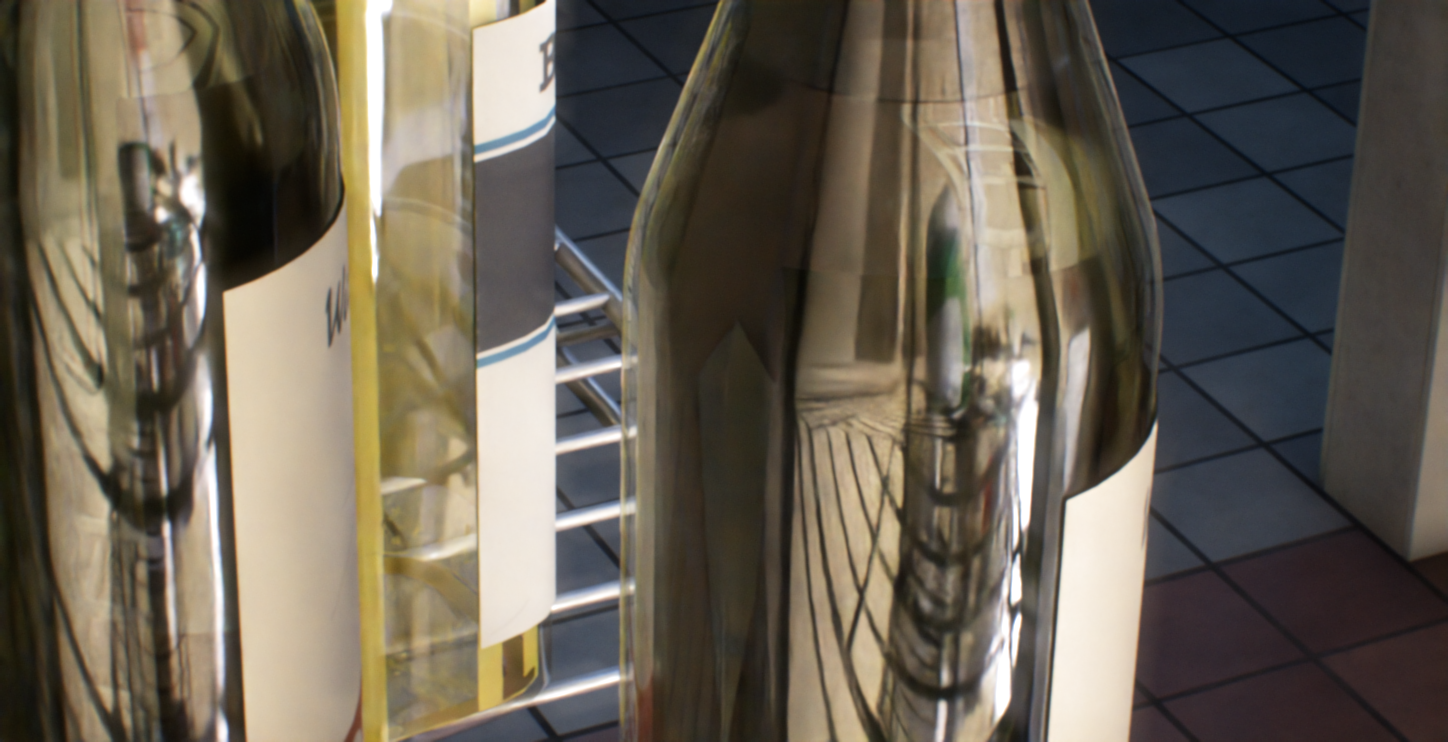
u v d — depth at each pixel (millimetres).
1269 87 4096
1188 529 3291
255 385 458
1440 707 3056
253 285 452
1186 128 4000
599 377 3505
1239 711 3046
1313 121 4023
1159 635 3143
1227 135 3988
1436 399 3176
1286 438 3433
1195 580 3219
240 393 457
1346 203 3854
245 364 456
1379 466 3263
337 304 471
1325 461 3341
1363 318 3240
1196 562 3244
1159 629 3151
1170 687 3075
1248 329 3613
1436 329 3142
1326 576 3228
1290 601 3192
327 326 469
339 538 485
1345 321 3267
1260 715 3042
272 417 463
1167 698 3061
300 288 460
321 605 484
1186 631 3149
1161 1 4292
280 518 470
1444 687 3082
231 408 457
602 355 3541
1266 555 3256
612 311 769
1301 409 3480
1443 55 3054
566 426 3424
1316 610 3181
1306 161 3937
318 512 477
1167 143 3967
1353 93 4088
